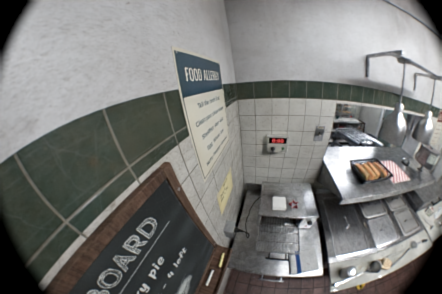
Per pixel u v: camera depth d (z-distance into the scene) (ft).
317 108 1.871
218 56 1.338
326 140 2.052
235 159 2.278
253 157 2.872
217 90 1.334
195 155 0.943
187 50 0.742
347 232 1.335
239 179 2.746
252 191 3.318
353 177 1.535
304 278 1.872
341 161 2.045
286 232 1.970
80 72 0.188
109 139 0.333
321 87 1.673
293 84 1.857
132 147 0.437
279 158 2.647
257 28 1.575
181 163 0.779
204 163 1.083
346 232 1.349
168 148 0.663
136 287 0.218
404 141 2.552
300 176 2.668
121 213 0.307
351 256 0.841
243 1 1.349
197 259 0.817
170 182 0.604
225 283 2.020
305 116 2.031
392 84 0.839
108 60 0.277
